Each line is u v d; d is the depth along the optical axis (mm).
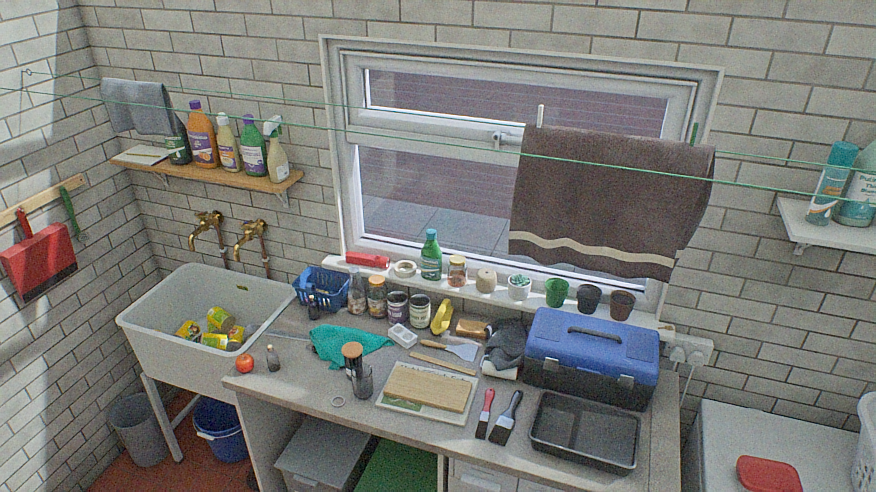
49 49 1957
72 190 2149
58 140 2055
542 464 1542
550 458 1558
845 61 1312
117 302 2457
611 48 1485
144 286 2594
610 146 1298
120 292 2464
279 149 1927
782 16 1313
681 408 2005
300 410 1745
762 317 1720
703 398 1950
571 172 1354
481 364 1845
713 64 1418
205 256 2492
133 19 1976
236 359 1830
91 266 2294
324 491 2092
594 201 1366
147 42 2006
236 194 2233
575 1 1457
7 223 1907
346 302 2169
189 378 2153
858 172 1320
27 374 2092
